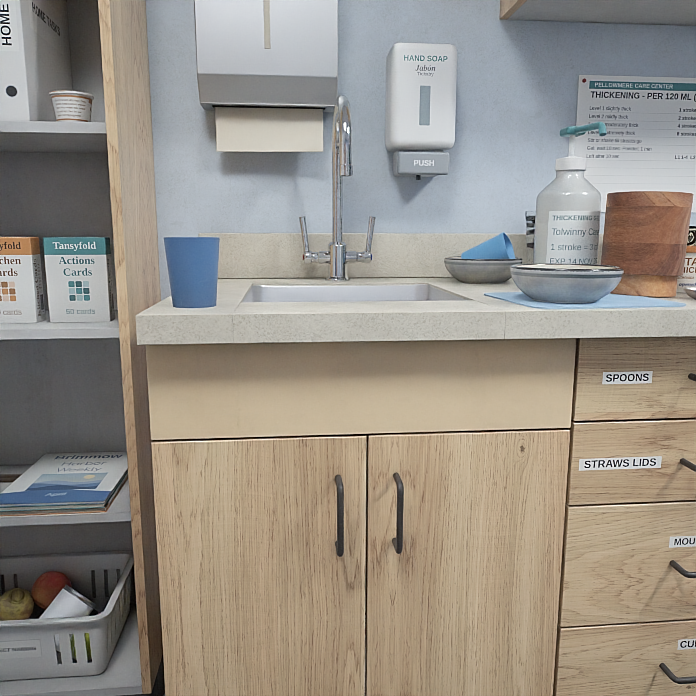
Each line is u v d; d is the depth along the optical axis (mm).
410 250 1433
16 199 1344
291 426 878
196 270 856
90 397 1433
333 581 926
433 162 1324
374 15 1358
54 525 1478
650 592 981
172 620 912
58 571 1477
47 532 1479
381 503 911
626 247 1011
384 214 1434
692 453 946
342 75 1373
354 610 937
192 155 1372
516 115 1424
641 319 863
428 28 1373
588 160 1454
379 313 826
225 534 897
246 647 931
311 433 883
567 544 953
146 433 1251
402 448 900
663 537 966
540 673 988
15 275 1179
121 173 1091
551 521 943
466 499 923
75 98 1081
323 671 950
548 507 938
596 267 987
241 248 1395
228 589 912
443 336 840
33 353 1404
